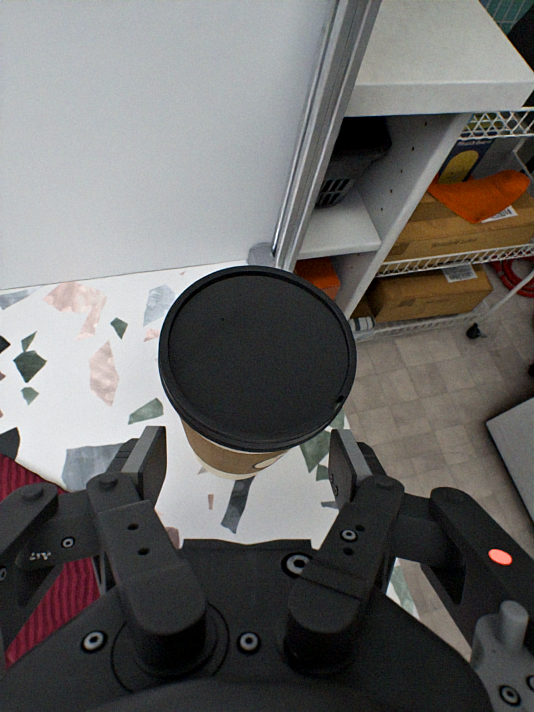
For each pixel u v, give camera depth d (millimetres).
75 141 260
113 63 229
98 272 367
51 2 200
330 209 628
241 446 189
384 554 107
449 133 461
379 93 366
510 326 1496
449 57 392
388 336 1287
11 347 334
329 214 623
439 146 476
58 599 262
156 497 156
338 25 224
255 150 301
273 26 234
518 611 88
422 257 975
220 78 251
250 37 236
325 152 294
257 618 85
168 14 216
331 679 74
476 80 382
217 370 198
